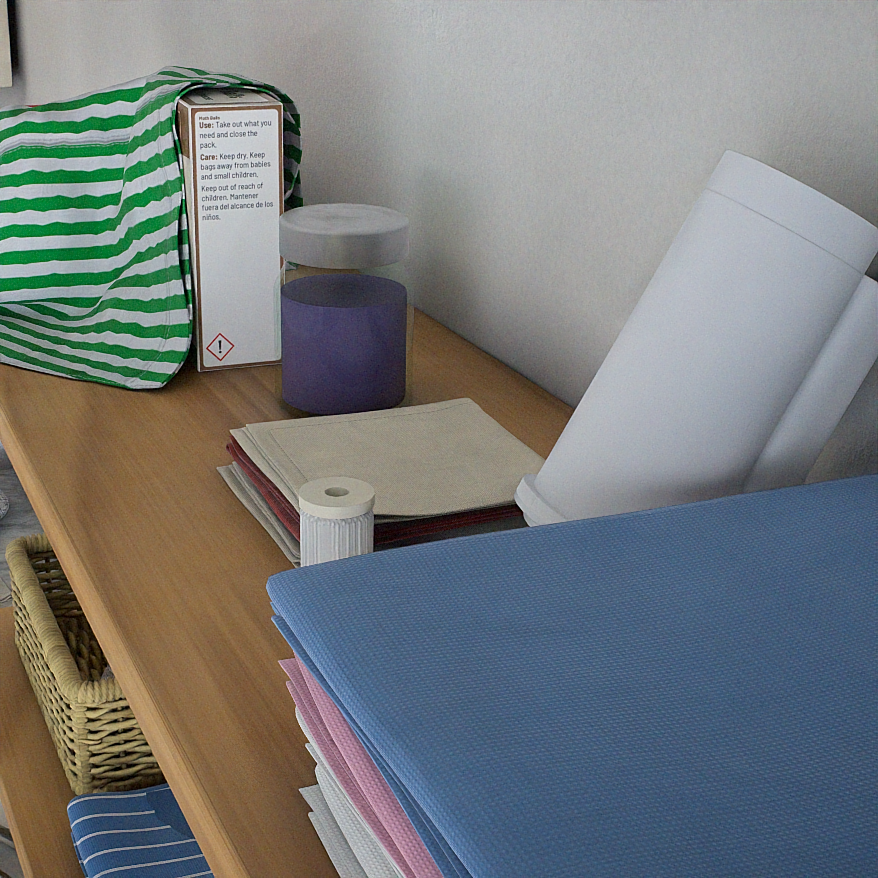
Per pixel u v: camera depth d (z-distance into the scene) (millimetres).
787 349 428
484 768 280
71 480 573
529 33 660
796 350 430
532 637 335
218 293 689
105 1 1418
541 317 688
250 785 384
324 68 901
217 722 412
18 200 751
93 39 1490
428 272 799
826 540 387
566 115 640
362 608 341
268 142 672
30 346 724
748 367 426
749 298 422
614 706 308
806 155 496
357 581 354
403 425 588
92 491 563
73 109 762
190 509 550
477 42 708
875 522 396
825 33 478
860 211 475
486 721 297
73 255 763
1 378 685
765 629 345
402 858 299
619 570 370
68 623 1096
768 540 387
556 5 635
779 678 325
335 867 350
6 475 2328
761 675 326
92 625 493
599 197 625
